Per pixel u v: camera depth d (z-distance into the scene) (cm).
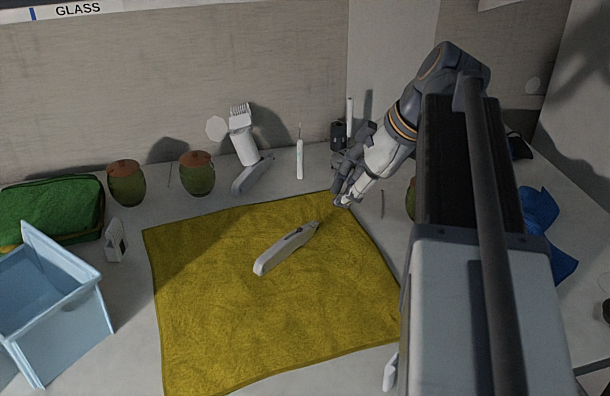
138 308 81.3
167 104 108.7
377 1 106.7
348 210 101.1
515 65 125.3
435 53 56.1
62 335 69.0
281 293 83.4
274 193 106.6
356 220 98.6
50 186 101.5
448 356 26.2
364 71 115.7
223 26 101.8
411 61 117.3
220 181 110.2
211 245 92.9
